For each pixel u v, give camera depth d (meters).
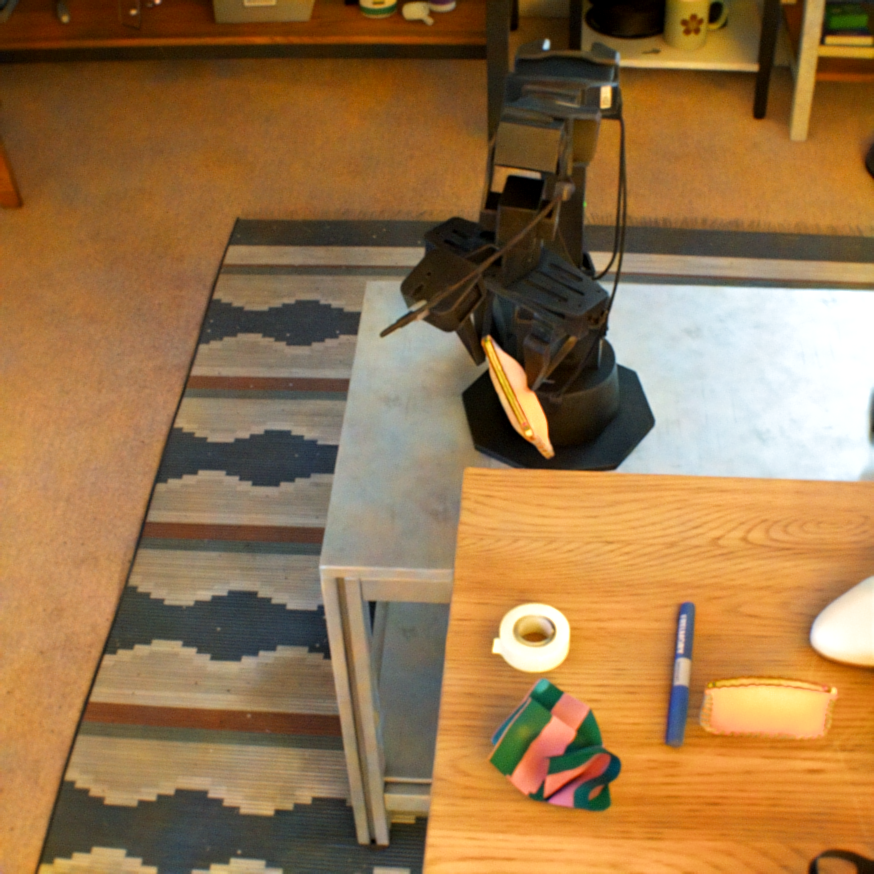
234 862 1.827
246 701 2.019
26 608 2.164
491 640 1.144
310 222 2.884
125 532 2.276
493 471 1.284
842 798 1.020
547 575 1.192
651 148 3.059
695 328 1.707
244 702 2.018
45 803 1.904
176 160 3.090
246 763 1.942
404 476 1.540
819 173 2.974
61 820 1.878
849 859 0.897
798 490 1.253
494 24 2.864
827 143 3.062
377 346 1.701
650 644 1.135
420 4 3.034
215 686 2.040
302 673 2.053
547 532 1.228
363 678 1.572
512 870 0.990
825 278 2.695
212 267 2.792
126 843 1.850
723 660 1.120
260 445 2.407
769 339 1.688
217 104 3.264
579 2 2.981
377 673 1.877
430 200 2.935
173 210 2.946
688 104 3.194
